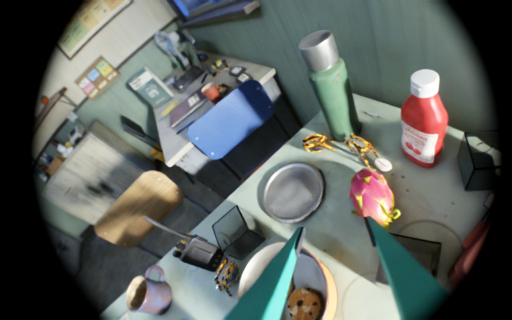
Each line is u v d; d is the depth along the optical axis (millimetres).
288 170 562
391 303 294
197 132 867
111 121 2119
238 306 78
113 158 1937
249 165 1230
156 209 863
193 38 1952
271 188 553
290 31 678
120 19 1756
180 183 2121
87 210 1997
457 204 328
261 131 1162
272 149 1266
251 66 1156
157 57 2087
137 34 1895
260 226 505
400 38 388
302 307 337
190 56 1602
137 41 1924
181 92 1511
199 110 1130
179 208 1882
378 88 551
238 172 1211
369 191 352
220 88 1061
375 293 315
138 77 1396
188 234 448
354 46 509
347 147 523
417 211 359
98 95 1946
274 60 942
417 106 310
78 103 1872
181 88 1510
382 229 110
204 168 1081
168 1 1609
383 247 93
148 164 2384
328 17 502
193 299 464
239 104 884
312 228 440
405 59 415
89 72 1809
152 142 2457
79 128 1840
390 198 349
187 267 531
